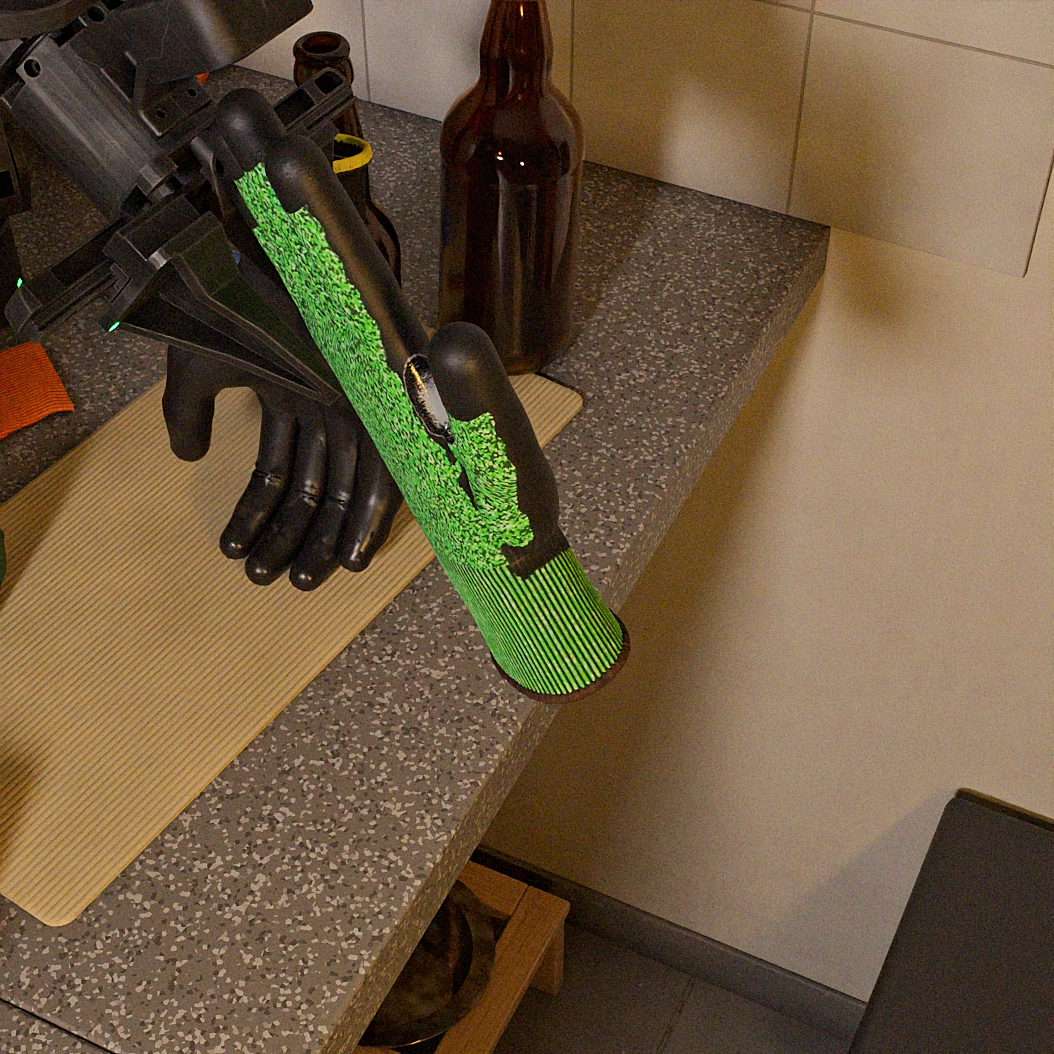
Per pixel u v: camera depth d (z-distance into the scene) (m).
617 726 1.571
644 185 1.150
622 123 1.136
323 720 0.846
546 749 1.644
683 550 1.383
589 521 0.938
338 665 0.870
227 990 0.747
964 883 1.330
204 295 0.613
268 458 0.907
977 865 1.341
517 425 0.559
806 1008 1.717
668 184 1.150
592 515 0.941
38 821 0.804
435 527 0.627
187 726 0.841
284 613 0.890
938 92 1.023
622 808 1.651
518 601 0.625
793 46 1.046
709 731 1.517
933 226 1.083
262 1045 0.729
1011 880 1.332
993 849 1.351
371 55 1.192
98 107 0.609
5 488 0.958
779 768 1.507
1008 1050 1.236
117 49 0.611
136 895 0.779
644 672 1.504
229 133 0.547
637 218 1.125
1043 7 0.963
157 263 0.594
